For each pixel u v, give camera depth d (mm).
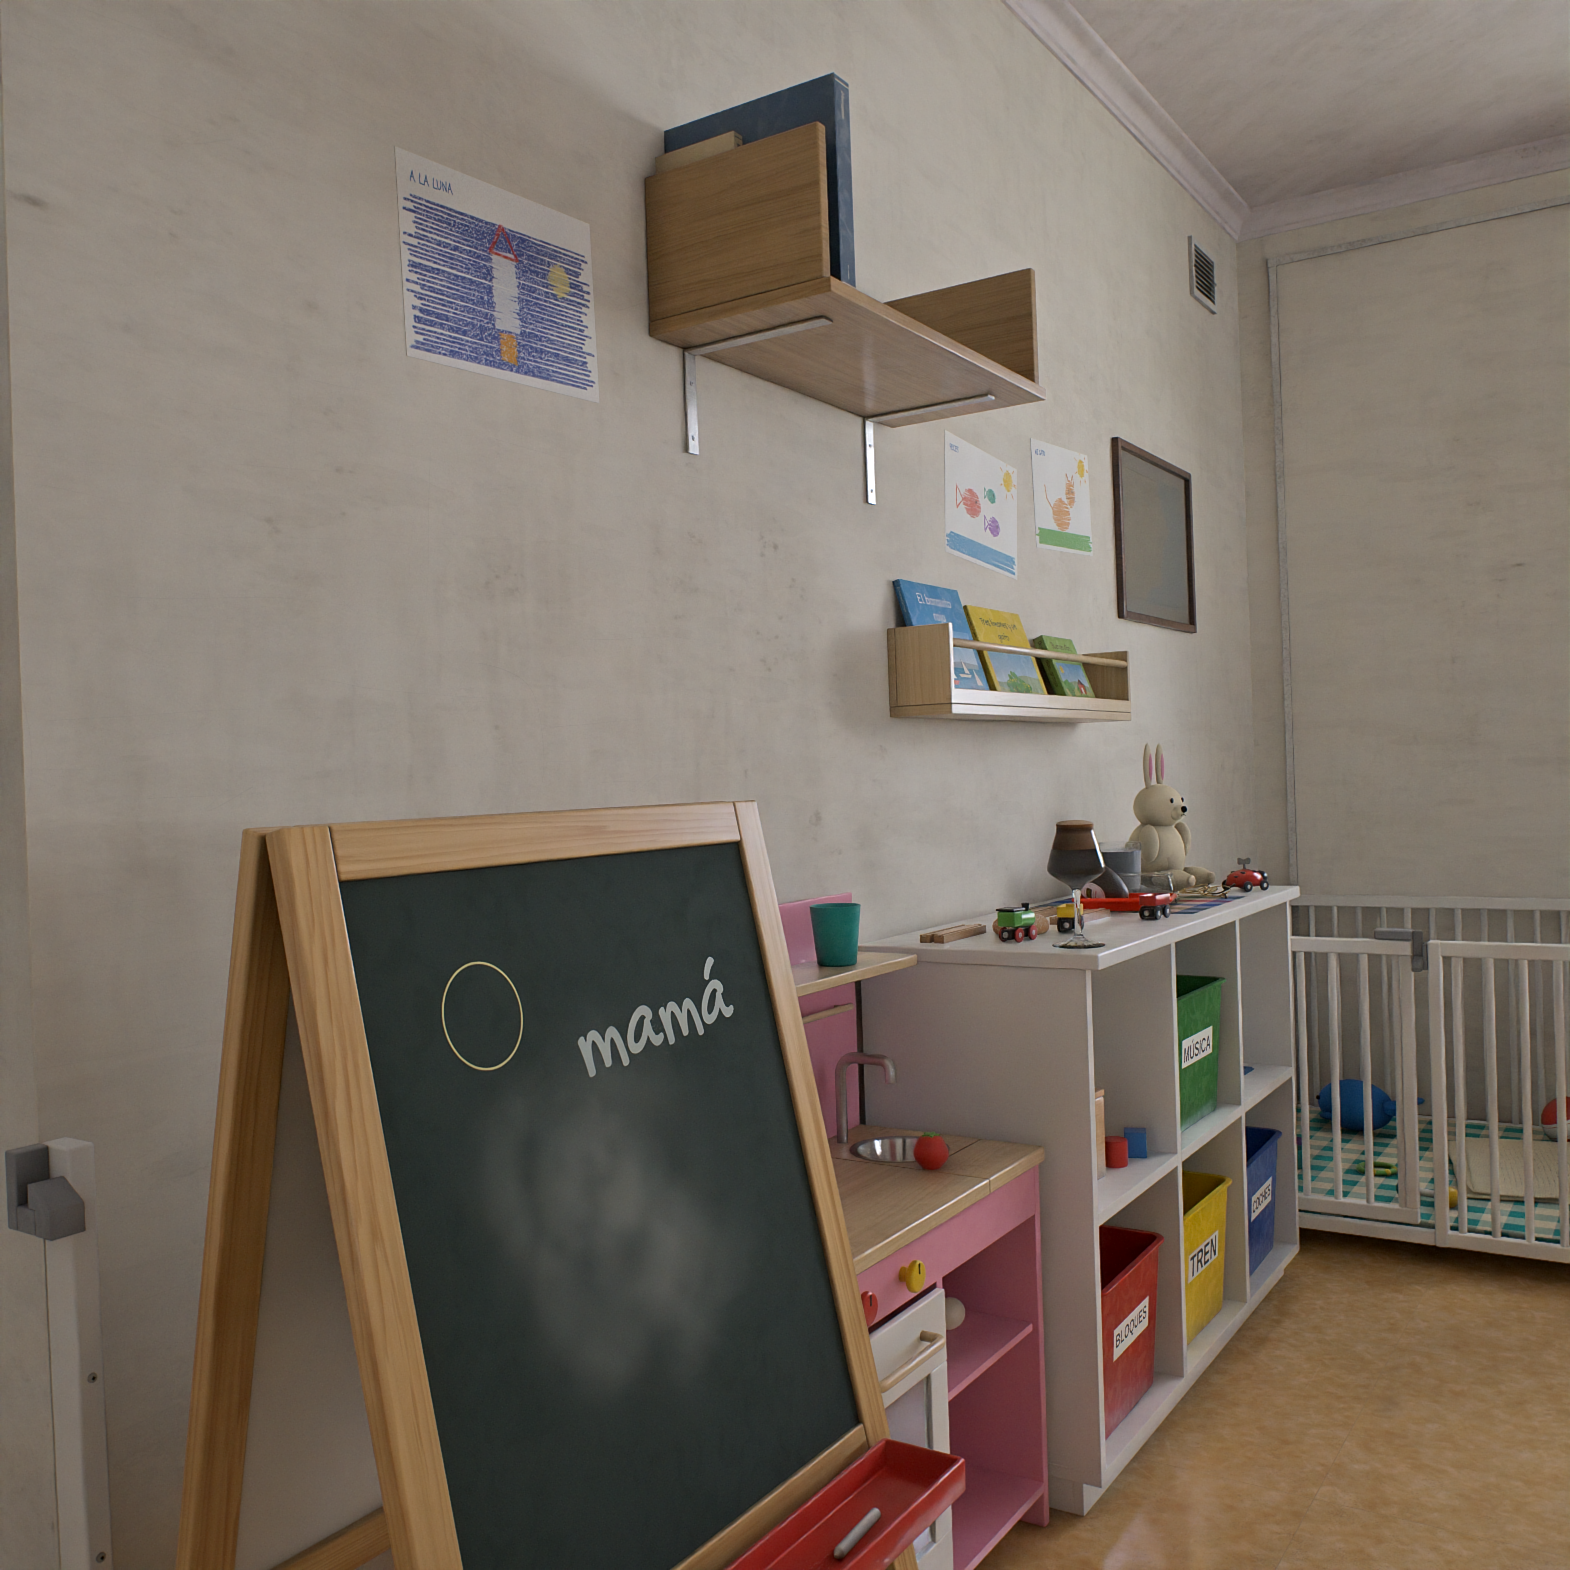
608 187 1710
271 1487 1087
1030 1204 1918
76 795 1136
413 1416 923
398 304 1430
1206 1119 2440
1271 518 3967
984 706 2291
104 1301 1144
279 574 1304
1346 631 3866
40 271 1121
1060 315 2896
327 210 1359
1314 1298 2723
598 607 1676
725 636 1888
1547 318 3580
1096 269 3075
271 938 985
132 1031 1171
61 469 1132
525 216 1587
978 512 2545
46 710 1118
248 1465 1064
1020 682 2544
